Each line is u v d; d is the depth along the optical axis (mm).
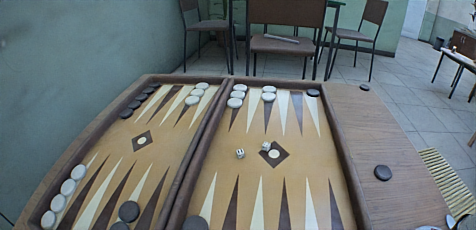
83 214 170
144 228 185
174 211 196
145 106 398
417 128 1288
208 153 306
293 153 321
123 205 196
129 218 184
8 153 273
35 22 352
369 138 375
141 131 329
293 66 2053
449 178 514
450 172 527
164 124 353
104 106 910
